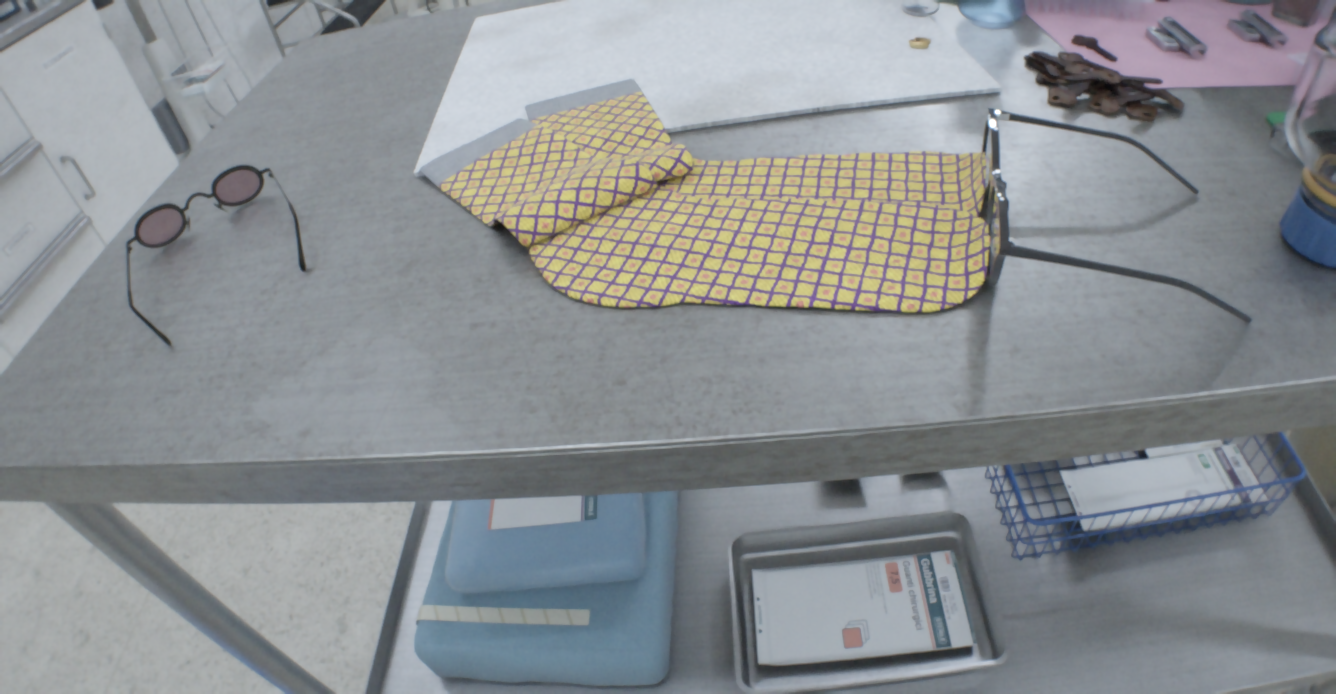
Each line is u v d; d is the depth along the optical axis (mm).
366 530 1381
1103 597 811
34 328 1574
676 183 454
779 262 386
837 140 476
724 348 350
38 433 367
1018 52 552
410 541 981
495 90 594
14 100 1517
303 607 1266
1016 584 844
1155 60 525
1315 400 295
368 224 475
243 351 395
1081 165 427
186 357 399
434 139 543
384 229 467
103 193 1826
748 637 845
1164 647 751
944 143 460
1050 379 311
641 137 498
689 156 447
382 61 707
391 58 709
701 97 534
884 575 869
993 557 875
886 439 312
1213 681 710
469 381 355
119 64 1875
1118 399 297
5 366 1543
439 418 339
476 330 382
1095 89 492
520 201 461
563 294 394
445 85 631
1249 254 352
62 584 1339
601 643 773
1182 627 763
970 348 330
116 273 485
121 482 354
